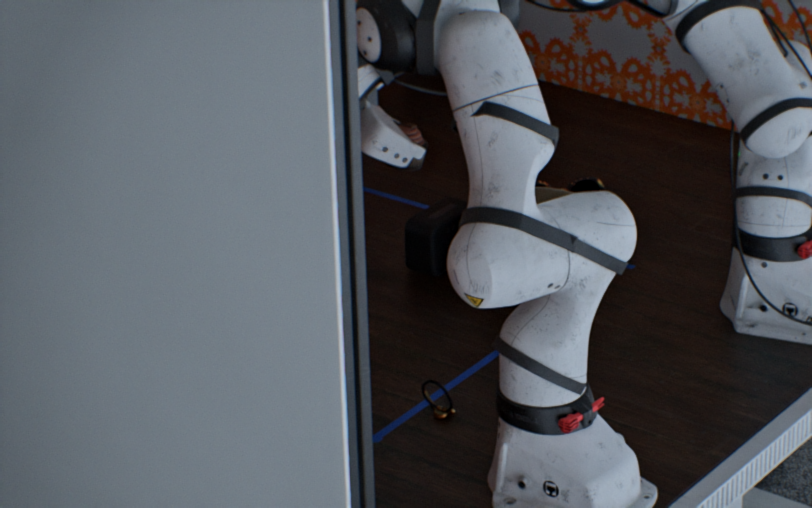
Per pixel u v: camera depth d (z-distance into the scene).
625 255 2.941
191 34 2.267
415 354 3.373
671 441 3.163
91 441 2.613
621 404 3.249
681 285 3.564
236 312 2.389
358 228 2.293
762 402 3.255
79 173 2.443
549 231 2.859
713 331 3.436
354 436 2.386
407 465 3.107
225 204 2.335
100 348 2.538
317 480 2.420
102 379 2.558
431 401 3.224
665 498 3.038
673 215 3.779
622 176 3.909
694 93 4.092
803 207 3.383
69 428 2.626
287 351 2.368
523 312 2.968
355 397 2.384
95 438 2.606
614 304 3.509
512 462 3.000
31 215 2.516
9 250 2.561
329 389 2.355
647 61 4.122
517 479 3.008
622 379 3.311
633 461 3.009
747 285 3.422
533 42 4.251
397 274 3.594
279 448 2.435
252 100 2.255
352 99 2.228
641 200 3.828
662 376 3.318
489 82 2.856
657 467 3.105
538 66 4.267
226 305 2.394
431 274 3.572
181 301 2.431
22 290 2.576
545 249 2.856
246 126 2.274
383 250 3.665
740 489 3.124
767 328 3.424
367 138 3.363
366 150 3.363
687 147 4.014
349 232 2.295
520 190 2.852
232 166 2.307
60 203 2.480
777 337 3.415
